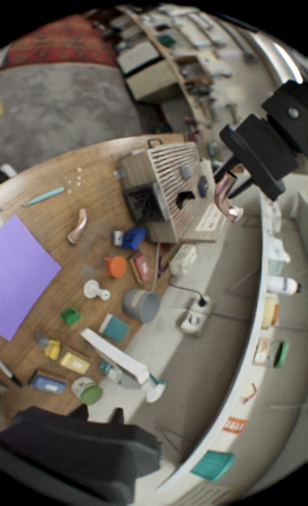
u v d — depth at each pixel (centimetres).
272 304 35.6
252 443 15.7
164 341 58.4
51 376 31.9
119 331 50.3
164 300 75.7
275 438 12.7
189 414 32.7
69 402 36.6
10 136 63.2
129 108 145.9
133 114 153.3
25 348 28.2
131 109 148.7
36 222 30.0
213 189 77.5
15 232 25.6
